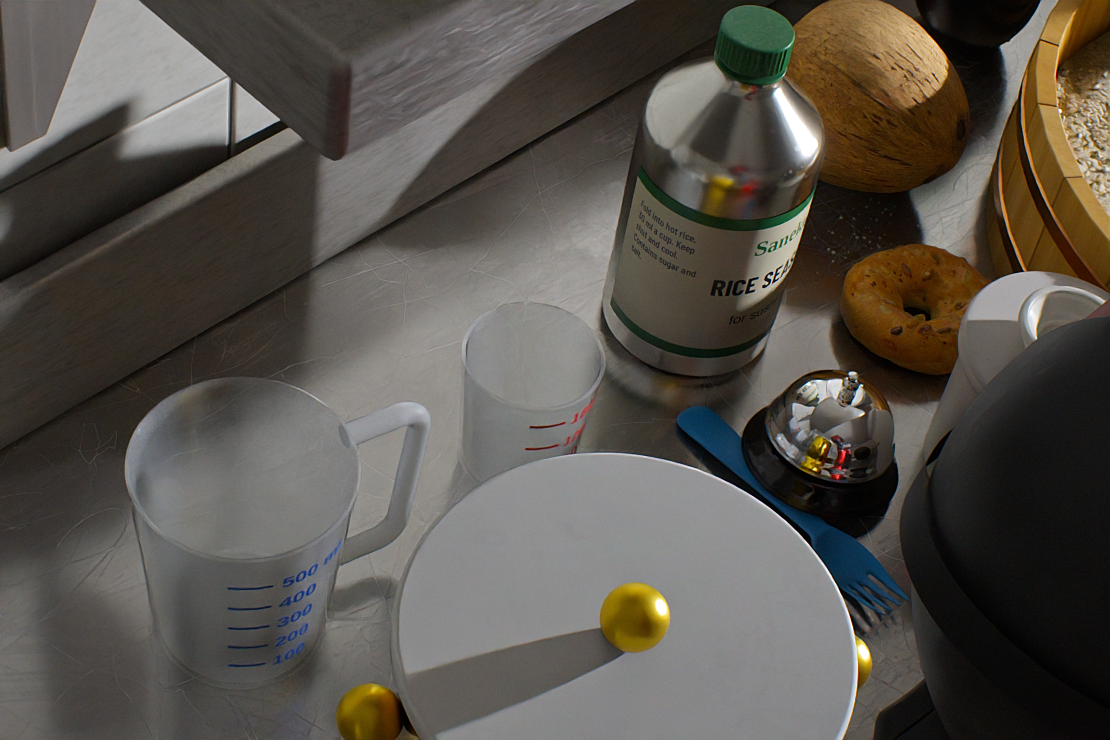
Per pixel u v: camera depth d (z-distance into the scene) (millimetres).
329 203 1051
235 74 447
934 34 1272
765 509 748
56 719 870
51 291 928
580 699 682
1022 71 1253
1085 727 357
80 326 960
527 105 1134
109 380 1004
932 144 1092
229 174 982
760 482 980
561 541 731
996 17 1212
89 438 985
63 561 931
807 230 1131
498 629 701
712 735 675
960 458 383
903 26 1100
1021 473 365
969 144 1197
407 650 692
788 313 1083
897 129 1085
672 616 710
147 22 902
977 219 1149
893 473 990
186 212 966
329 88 419
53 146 906
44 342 947
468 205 1124
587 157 1160
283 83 432
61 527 945
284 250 1047
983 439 379
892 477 988
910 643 932
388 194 1086
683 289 996
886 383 1052
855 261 1116
